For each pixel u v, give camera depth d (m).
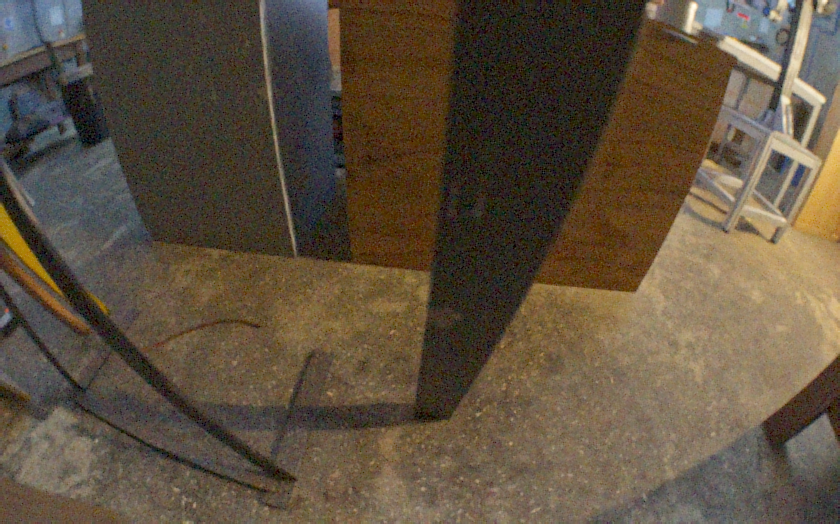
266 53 0.512
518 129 0.109
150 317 0.631
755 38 2.257
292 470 0.423
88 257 0.778
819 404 0.283
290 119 0.665
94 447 0.382
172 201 0.743
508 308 0.205
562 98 0.097
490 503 0.399
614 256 0.689
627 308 0.706
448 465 0.448
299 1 0.575
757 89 1.624
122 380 0.499
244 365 0.567
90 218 0.953
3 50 1.954
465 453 0.463
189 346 0.585
